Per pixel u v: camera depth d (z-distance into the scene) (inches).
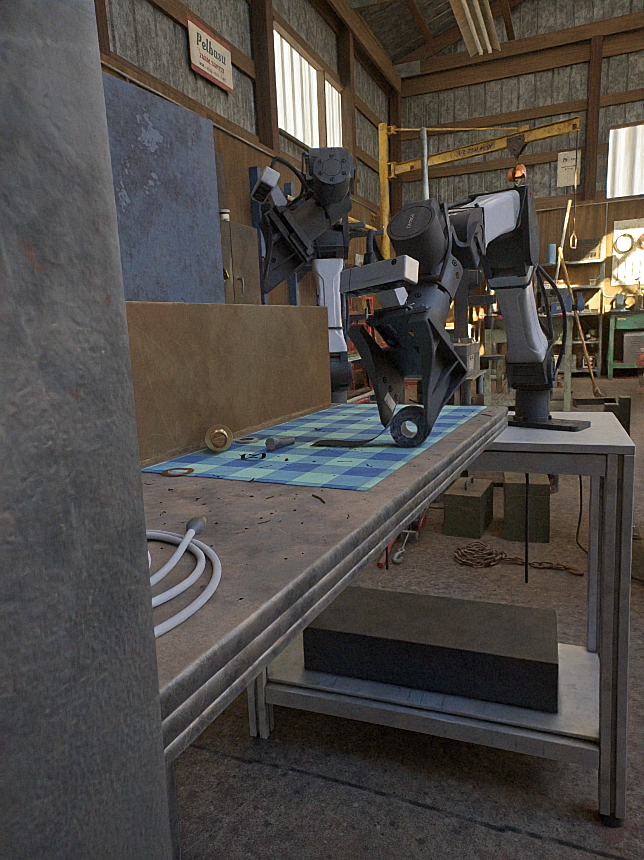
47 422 2.64
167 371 27.20
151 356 26.24
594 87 329.63
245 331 32.72
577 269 345.76
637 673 60.56
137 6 160.03
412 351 27.82
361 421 35.25
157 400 26.67
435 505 115.71
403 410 26.94
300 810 45.17
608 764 42.22
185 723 10.15
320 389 41.19
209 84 191.29
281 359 36.30
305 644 51.95
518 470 41.06
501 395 210.28
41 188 2.60
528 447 40.52
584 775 47.62
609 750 42.04
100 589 2.97
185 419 28.43
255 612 12.19
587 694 47.75
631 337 321.32
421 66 361.45
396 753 50.55
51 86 2.64
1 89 2.42
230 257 168.53
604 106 334.73
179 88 177.68
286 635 13.26
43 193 2.61
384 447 27.60
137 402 25.57
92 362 2.88
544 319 193.43
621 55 329.09
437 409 26.83
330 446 28.34
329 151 37.28
